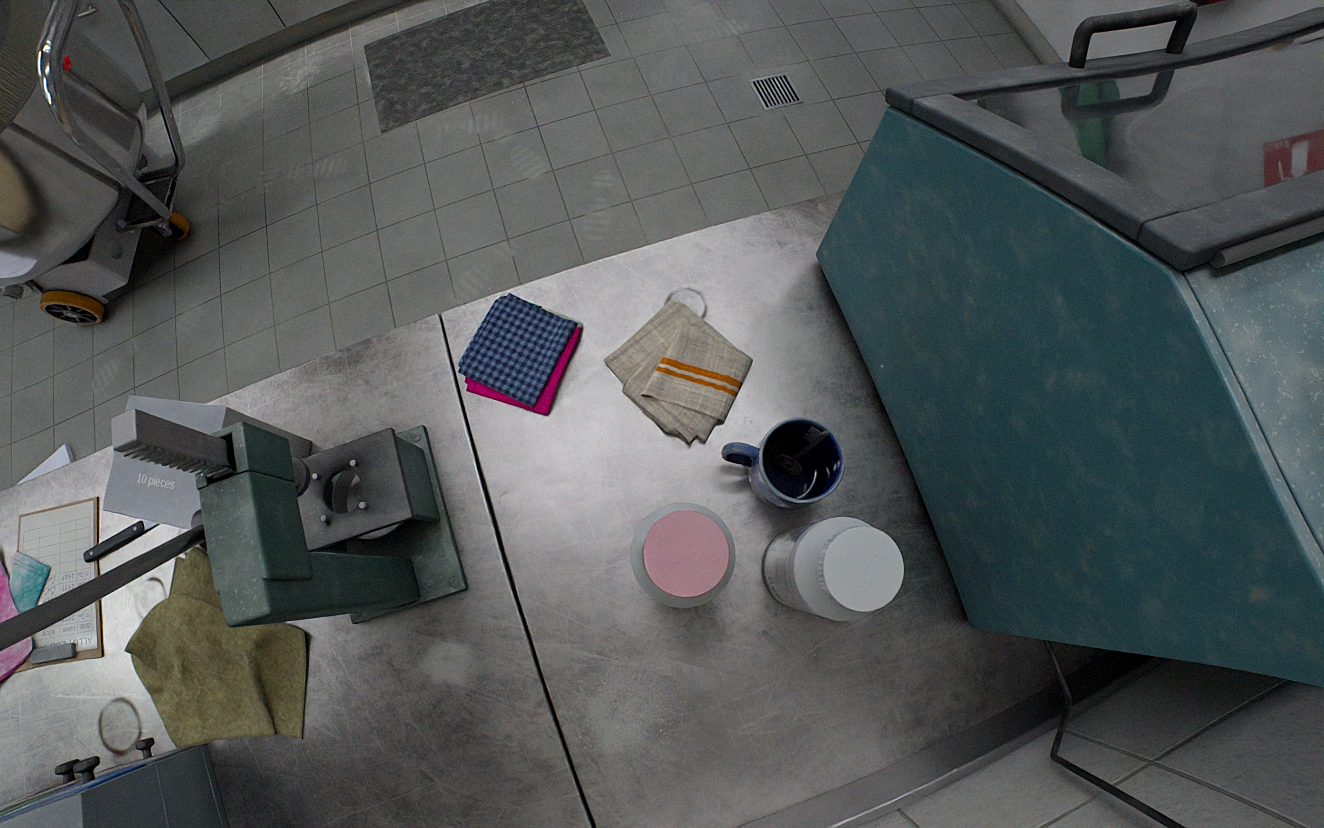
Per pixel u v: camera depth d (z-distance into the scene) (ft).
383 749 2.005
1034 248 1.214
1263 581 0.843
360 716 2.033
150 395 5.355
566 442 2.285
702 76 6.222
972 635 2.103
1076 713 1.781
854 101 6.154
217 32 5.703
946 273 1.586
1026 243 1.234
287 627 2.074
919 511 2.219
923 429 2.013
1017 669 2.067
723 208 5.793
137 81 5.773
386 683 2.066
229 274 5.676
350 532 1.862
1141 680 1.772
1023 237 1.237
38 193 3.653
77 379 5.409
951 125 1.335
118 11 5.048
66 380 5.407
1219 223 0.872
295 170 5.983
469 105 6.144
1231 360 0.845
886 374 2.159
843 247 2.149
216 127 6.200
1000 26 6.559
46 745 1.961
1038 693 2.020
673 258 2.471
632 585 2.159
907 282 1.805
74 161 3.781
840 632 2.114
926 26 6.502
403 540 2.156
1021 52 6.448
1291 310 0.870
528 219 5.770
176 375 5.405
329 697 2.048
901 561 1.486
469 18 6.484
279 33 6.264
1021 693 2.044
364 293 5.592
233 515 1.239
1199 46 1.595
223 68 6.335
